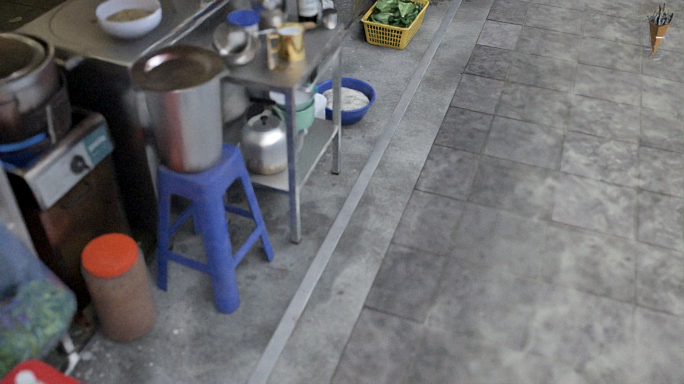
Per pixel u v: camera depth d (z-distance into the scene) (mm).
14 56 1636
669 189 2538
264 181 2190
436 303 2108
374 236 2330
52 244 1796
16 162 1681
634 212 2438
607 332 2024
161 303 2094
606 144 2754
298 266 2220
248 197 2025
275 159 2183
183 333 2007
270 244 2215
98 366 1914
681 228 2372
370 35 3341
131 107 1853
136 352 1953
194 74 1728
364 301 2109
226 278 2000
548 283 2177
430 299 2119
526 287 2160
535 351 1971
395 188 2526
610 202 2479
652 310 2093
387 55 3289
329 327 2031
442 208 2446
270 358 1939
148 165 1977
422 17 3480
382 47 3349
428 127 2829
